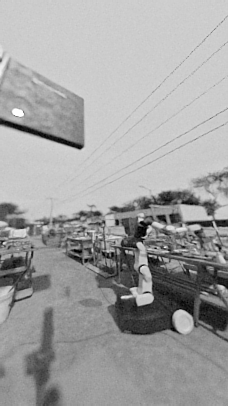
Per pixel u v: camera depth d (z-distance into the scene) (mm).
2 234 10651
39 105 907
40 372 663
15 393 525
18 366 628
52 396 483
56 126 928
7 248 2712
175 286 1552
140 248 1544
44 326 728
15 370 611
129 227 1600
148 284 1449
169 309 1288
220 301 1231
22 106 828
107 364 495
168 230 1325
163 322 1201
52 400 496
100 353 539
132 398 396
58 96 1044
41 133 866
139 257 1536
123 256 2165
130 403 385
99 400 395
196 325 1230
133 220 1644
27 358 684
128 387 423
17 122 773
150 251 1750
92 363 502
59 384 440
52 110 958
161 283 1651
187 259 1328
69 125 1004
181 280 1697
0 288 1637
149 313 1262
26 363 676
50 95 998
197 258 1333
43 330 724
